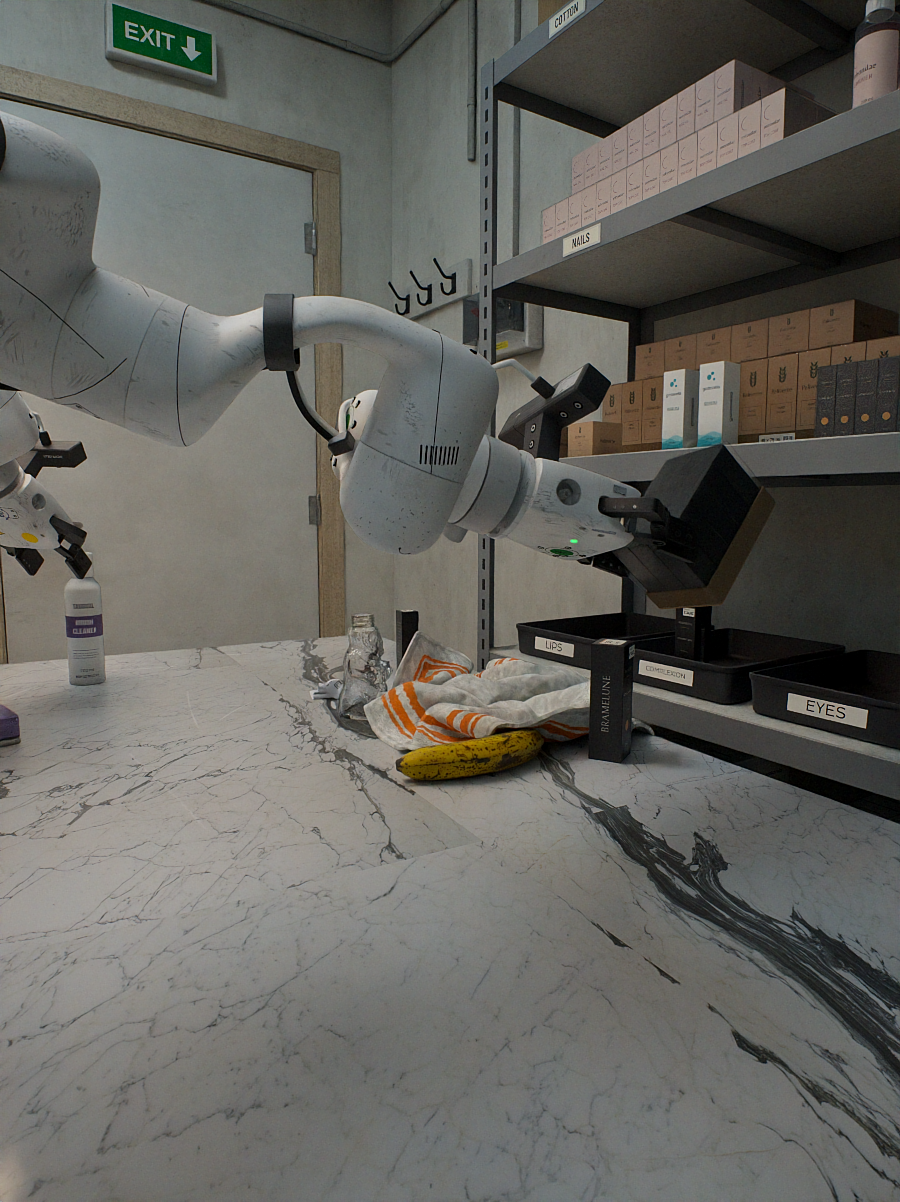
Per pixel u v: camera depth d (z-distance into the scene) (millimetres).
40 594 2020
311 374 2370
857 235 1145
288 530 2382
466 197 2107
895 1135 307
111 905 492
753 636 1316
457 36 2092
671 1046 363
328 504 2434
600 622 1524
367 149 2390
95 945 446
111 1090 332
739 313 1402
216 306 2192
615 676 765
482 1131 312
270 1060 353
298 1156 299
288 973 421
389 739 840
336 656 1333
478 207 2063
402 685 877
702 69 1302
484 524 590
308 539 2422
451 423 466
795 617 1347
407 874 538
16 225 372
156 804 662
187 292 2144
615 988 408
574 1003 396
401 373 465
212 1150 301
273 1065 350
